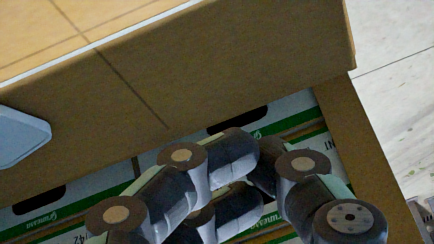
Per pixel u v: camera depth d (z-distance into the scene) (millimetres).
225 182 252
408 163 3177
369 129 725
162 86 628
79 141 678
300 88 702
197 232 254
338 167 726
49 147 673
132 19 530
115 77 595
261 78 663
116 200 223
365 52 2156
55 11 499
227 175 250
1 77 552
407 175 3323
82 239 799
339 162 728
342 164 726
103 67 577
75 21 515
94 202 818
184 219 258
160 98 646
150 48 570
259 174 266
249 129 787
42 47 532
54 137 659
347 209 223
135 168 820
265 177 263
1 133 603
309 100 777
